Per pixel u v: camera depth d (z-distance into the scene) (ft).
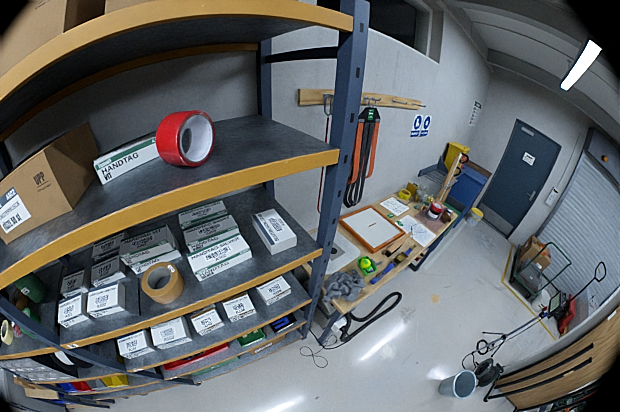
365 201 4.987
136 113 1.460
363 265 3.353
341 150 1.350
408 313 5.521
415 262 7.182
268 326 3.585
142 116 1.520
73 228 0.634
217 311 2.670
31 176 0.447
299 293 3.004
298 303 2.867
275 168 1.154
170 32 0.710
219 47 1.434
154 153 1.211
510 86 4.817
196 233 1.943
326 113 2.582
